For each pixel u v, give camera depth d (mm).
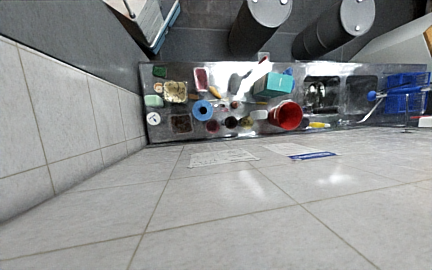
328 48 1668
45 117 357
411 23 1841
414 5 2363
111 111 639
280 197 289
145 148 944
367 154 529
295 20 2024
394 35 1904
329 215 231
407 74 1343
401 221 210
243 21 1349
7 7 314
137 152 830
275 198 287
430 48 1567
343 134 1007
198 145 932
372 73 1324
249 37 1446
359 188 304
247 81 1115
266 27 1279
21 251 199
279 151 649
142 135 975
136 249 191
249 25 1323
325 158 514
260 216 238
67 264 176
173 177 427
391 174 359
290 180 361
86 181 438
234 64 1077
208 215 249
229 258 170
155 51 1661
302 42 1842
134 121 868
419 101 1482
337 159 495
